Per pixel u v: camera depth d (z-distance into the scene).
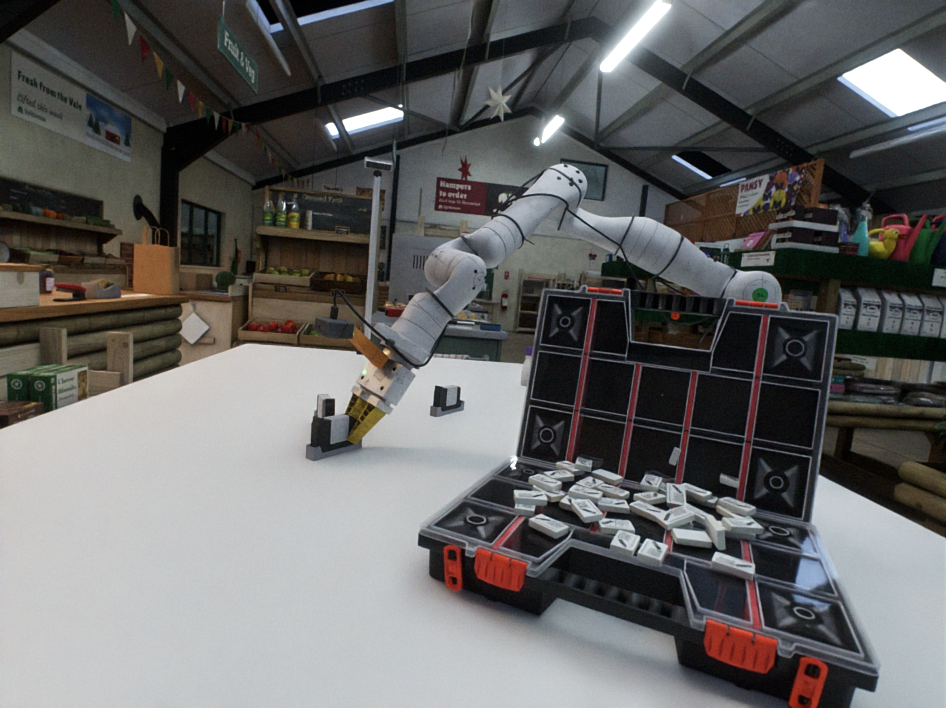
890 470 3.329
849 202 9.741
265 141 9.254
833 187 8.811
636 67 8.915
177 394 1.007
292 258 4.107
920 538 0.630
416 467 0.732
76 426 0.767
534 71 9.736
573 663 0.368
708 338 4.822
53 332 1.423
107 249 6.336
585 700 0.334
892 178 8.370
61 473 0.600
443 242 3.431
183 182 8.259
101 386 1.446
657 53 8.270
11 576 0.401
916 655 0.402
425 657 0.361
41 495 0.541
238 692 0.315
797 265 2.693
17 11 3.771
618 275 4.881
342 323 0.710
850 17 5.882
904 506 2.990
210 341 3.543
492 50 7.866
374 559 0.483
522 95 11.064
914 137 6.970
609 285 5.125
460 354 2.361
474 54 7.844
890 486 2.997
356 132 10.709
